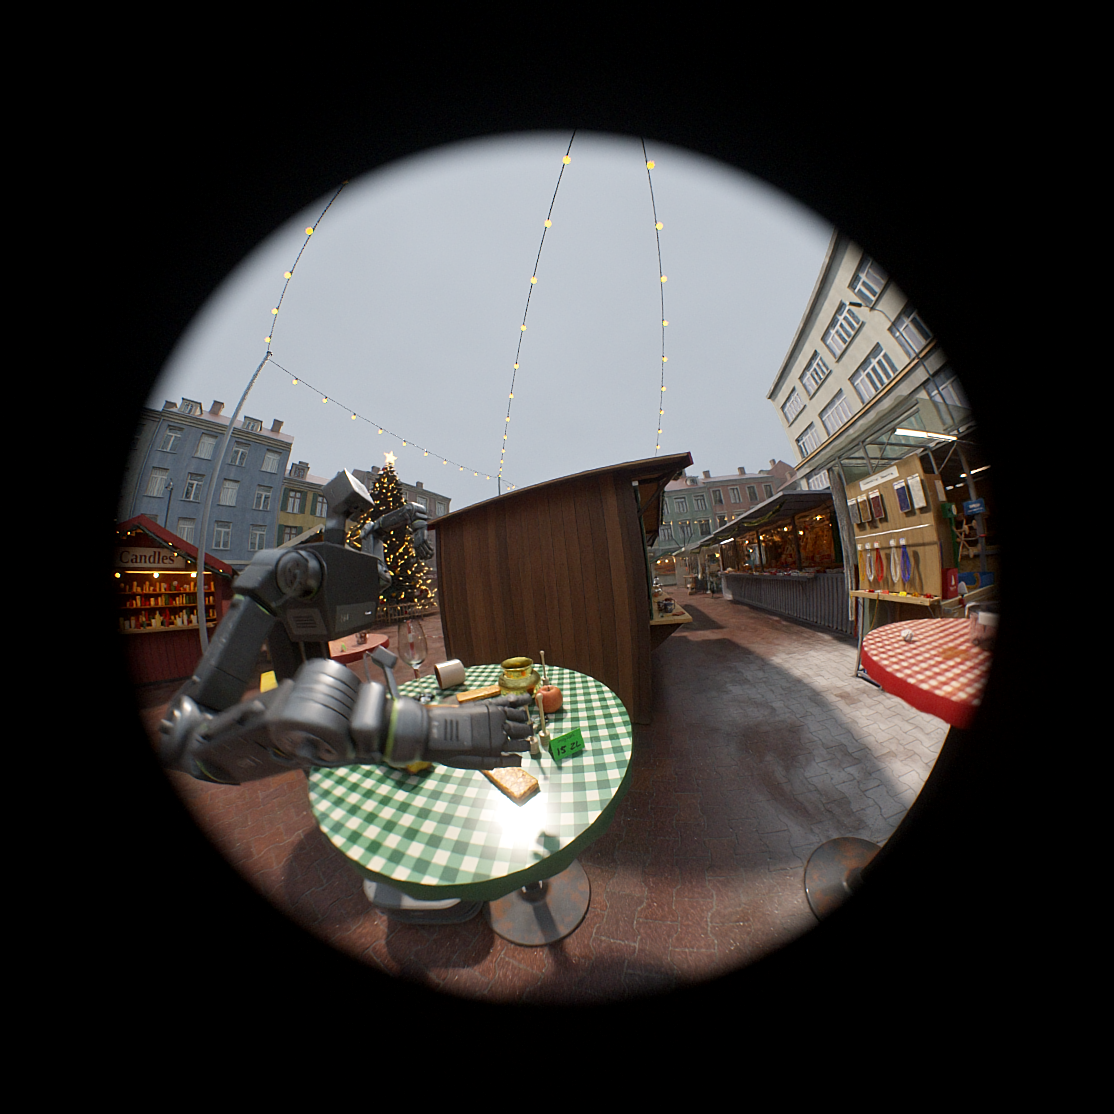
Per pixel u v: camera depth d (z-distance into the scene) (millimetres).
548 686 462
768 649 2203
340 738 84
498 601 2081
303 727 68
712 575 8941
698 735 1218
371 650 948
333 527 415
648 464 1574
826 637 1832
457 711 170
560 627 1833
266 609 182
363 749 97
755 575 4212
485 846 128
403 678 2666
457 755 142
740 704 1396
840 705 784
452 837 133
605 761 267
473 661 2218
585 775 242
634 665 1586
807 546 4230
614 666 1647
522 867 106
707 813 595
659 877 351
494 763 148
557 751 288
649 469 1587
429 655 3839
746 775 721
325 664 115
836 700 852
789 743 776
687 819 602
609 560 1688
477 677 641
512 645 2017
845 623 1642
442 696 504
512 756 170
